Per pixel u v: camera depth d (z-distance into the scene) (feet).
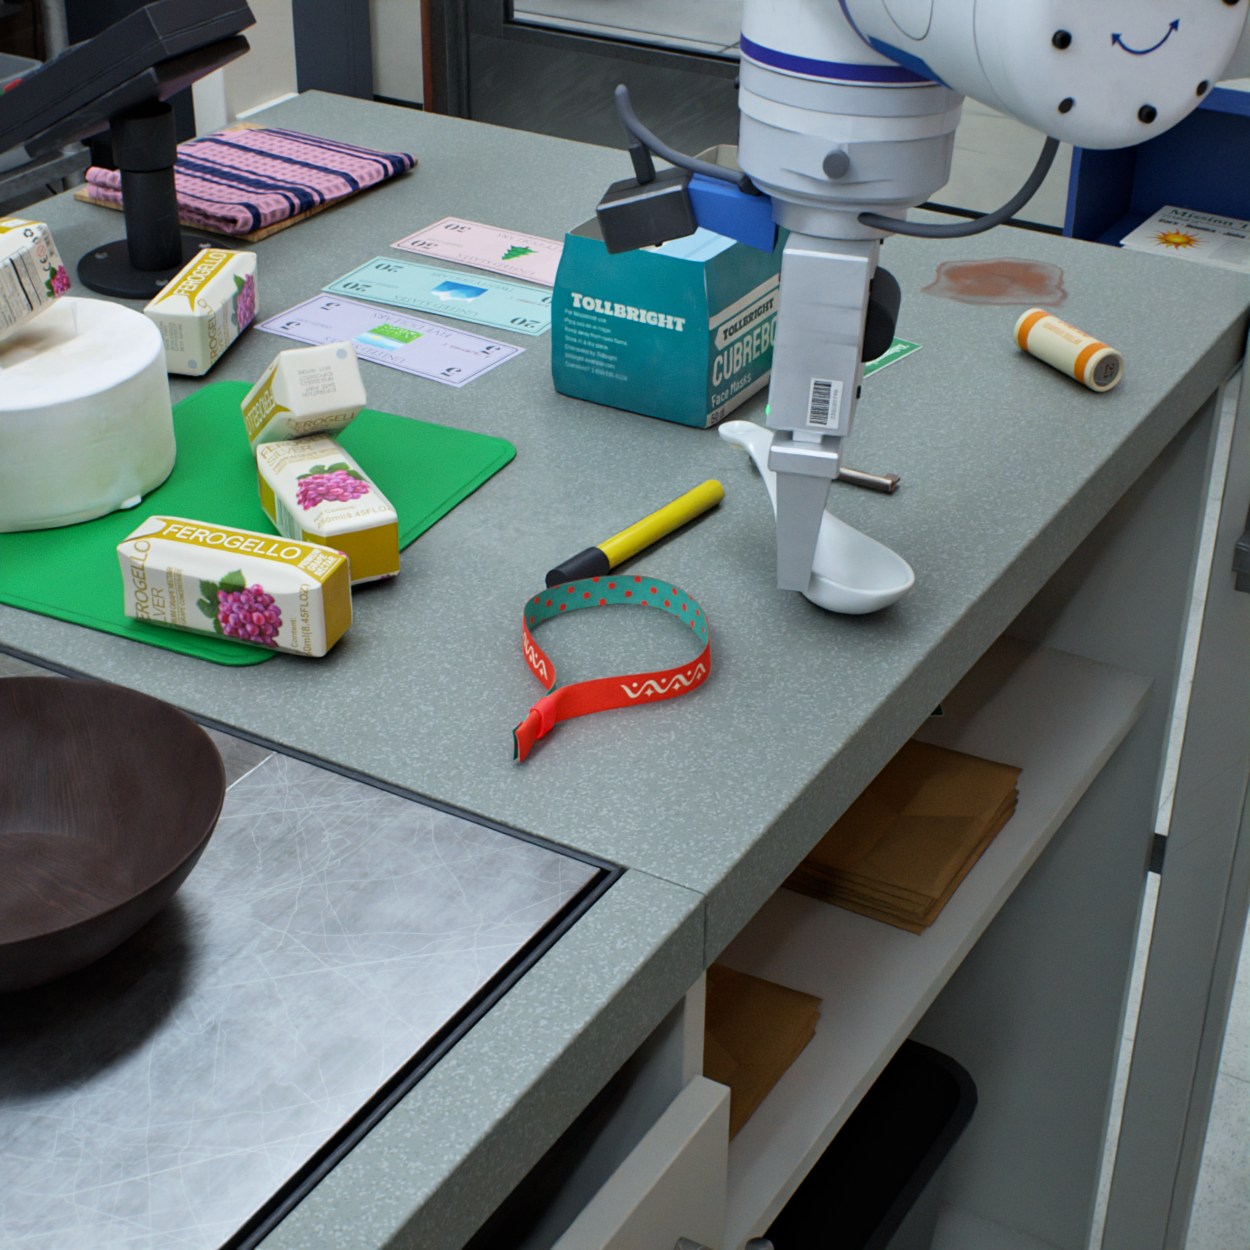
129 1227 2.336
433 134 5.474
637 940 2.760
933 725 5.011
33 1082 2.526
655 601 3.469
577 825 2.970
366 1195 2.383
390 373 4.235
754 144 3.152
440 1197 2.408
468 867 2.882
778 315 3.181
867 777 3.269
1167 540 5.028
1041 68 2.524
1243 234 12.108
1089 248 4.833
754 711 3.216
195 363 4.169
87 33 14.229
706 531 3.692
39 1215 2.350
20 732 2.962
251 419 3.795
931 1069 4.952
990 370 4.267
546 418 4.067
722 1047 3.979
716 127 14.263
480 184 5.161
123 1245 2.314
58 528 3.670
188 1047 2.579
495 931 2.768
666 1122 3.059
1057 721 5.029
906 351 4.336
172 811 2.855
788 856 3.067
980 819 4.556
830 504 3.780
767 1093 3.961
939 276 4.676
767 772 3.081
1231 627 4.890
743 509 3.762
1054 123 2.577
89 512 3.678
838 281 3.142
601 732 3.166
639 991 2.736
